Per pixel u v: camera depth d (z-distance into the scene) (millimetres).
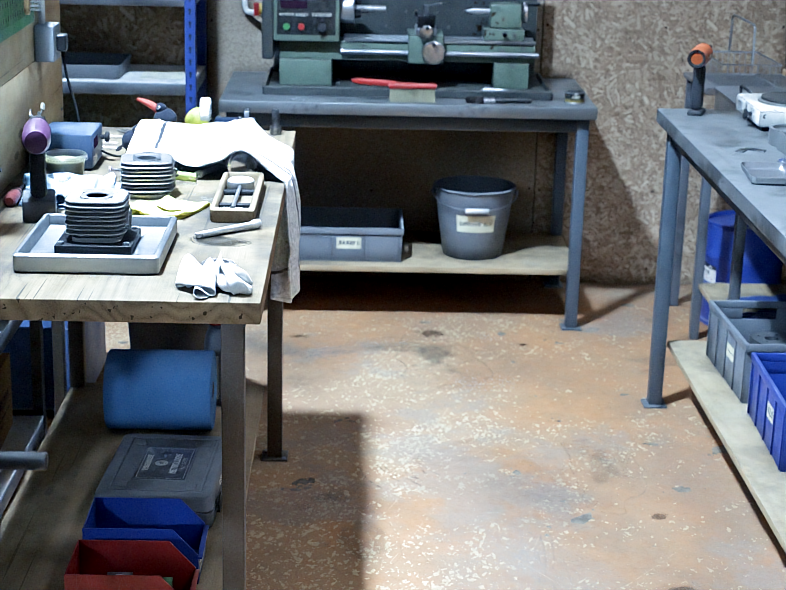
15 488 3887
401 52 5400
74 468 3718
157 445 3658
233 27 5705
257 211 3270
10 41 3434
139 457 3588
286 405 4698
